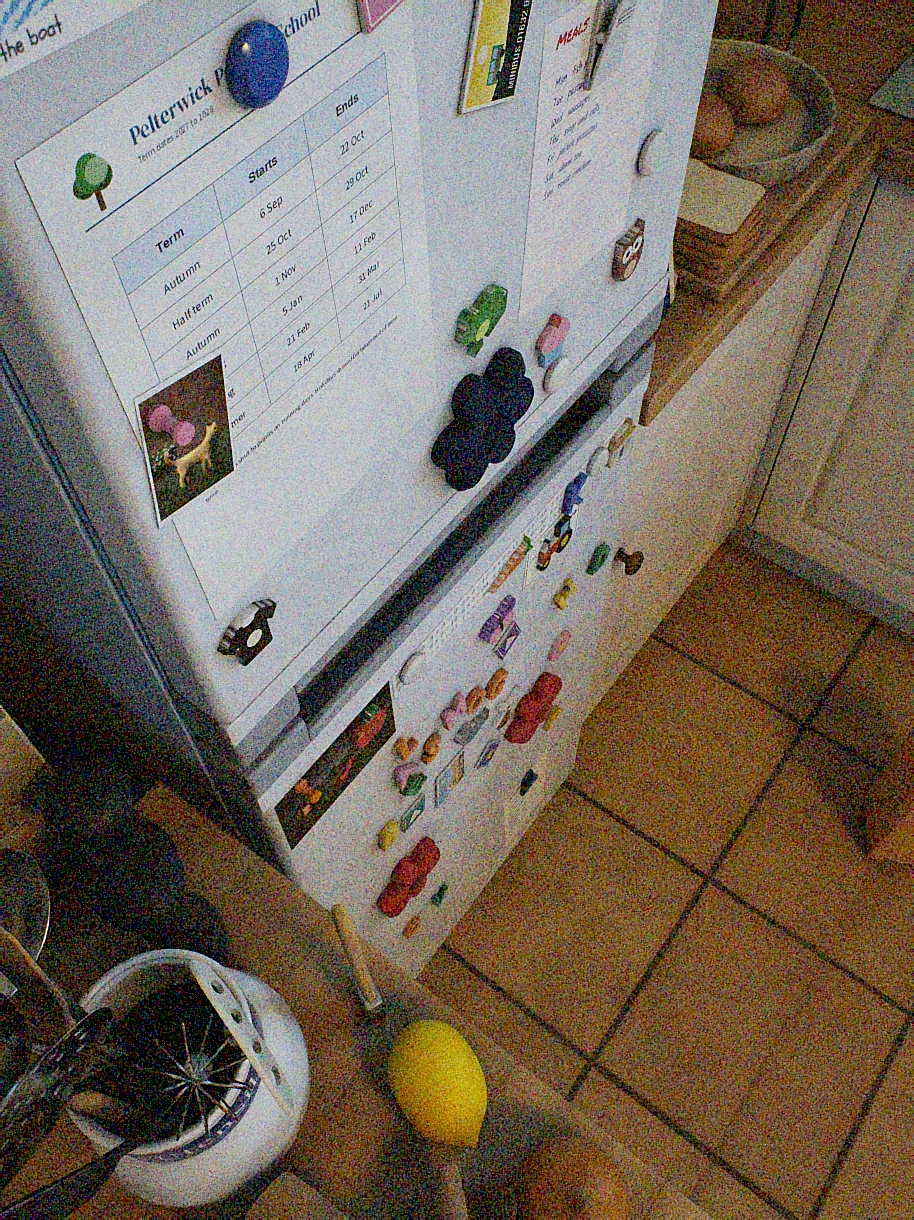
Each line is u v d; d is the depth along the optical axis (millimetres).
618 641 1625
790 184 1215
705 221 1100
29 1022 742
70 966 763
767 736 1849
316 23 427
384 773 973
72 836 656
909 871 1715
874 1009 1600
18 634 909
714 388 1315
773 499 1855
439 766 1107
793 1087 1542
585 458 984
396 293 575
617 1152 694
